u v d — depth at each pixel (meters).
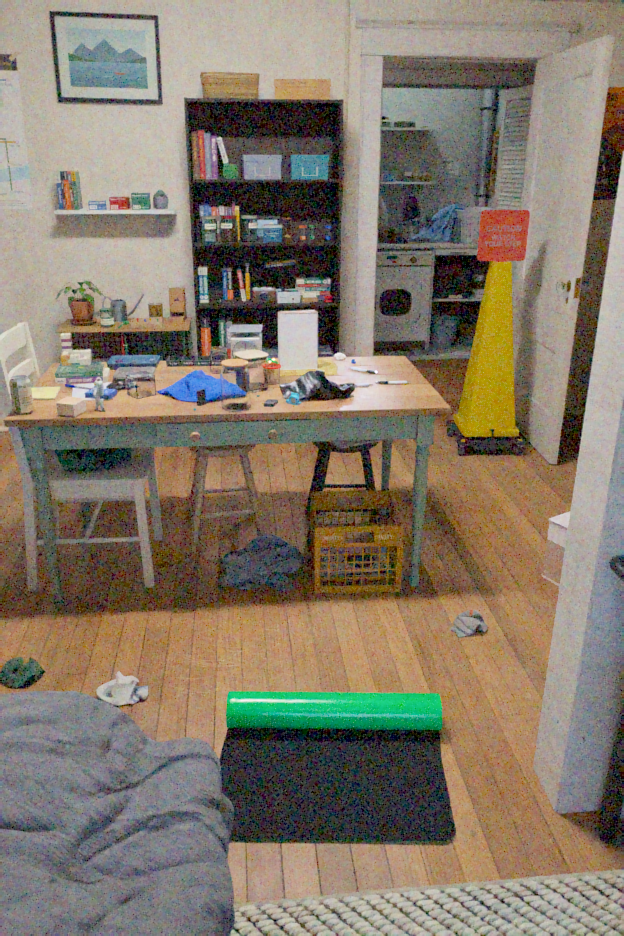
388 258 6.170
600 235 4.525
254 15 3.918
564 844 1.811
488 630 2.638
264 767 2.030
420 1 3.969
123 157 4.108
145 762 1.414
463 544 3.231
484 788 1.972
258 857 1.774
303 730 2.163
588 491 1.655
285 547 2.882
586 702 1.766
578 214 3.638
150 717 2.220
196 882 1.210
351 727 2.130
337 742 2.119
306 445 4.352
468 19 3.974
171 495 3.695
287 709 2.124
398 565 2.829
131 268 4.329
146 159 4.123
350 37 3.999
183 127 4.082
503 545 3.224
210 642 2.566
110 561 3.084
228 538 3.275
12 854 1.093
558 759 1.866
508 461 4.130
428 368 5.986
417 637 2.598
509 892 1.686
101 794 1.286
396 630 2.636
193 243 3.985
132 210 4.044
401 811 1.894
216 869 1.261
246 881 1.716
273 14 3.925
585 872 1.735
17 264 4.260
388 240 6.177
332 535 2.771
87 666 2.443
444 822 1.862
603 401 1.573
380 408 2.579
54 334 4.425
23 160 4.064
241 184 4.176
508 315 3.991
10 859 1.084
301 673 2.413
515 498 3.675
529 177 4.286
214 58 3.973
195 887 1.200
